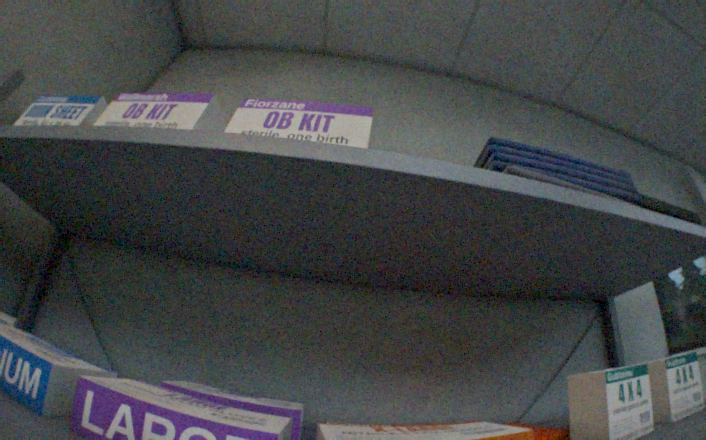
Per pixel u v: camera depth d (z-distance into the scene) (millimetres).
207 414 234
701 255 482
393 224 434
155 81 977
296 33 1119
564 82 1217
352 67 1183
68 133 276
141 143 291
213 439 207
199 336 577
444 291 718
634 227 395
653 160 1370
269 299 656
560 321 748
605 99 1248
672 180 1322
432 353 657
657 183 1249
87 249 601
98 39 611
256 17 1037
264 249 552
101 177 354
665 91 1100
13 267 445
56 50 469
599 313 781
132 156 312
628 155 1304
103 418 183
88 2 510
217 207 420
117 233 556
